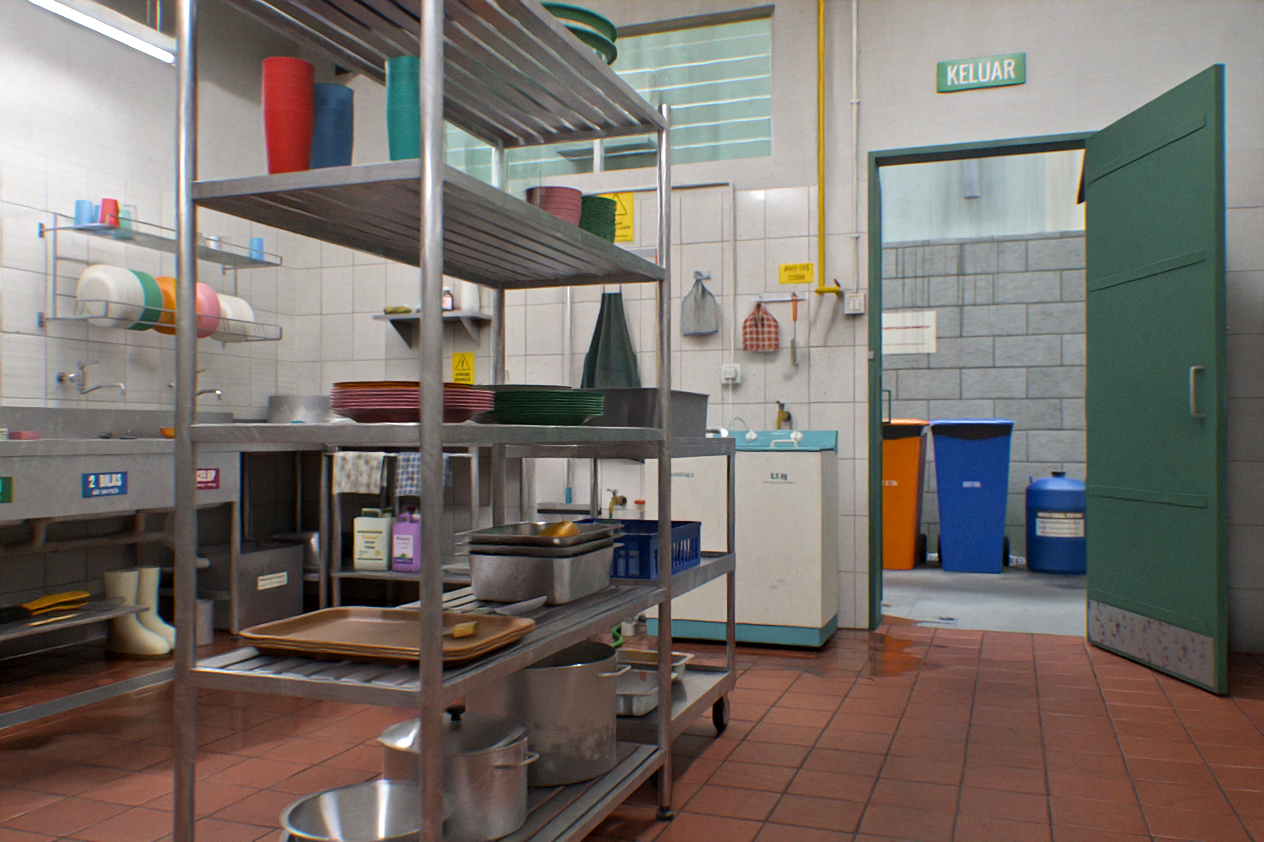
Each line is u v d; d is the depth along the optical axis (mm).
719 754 2853
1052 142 4441
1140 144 3937
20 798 2510
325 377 5676
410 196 1620
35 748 2911
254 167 5438
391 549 5037
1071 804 2464
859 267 4715
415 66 1582
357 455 4819
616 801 2068
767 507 4253
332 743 2956
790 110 4826
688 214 4989
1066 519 6529
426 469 1415
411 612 1856
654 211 5047
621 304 5046
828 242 4763
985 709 3320
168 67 4885
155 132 4810
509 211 1645
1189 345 3624
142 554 4640
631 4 5094
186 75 1562
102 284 4220
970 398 7600
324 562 5019
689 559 2883
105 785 2601
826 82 4771
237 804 2468
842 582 4731
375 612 1877
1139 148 3936
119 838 2258
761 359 4864
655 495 4416
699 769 2723
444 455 4665
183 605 1555
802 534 4204
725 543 4311
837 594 4560
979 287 7585
